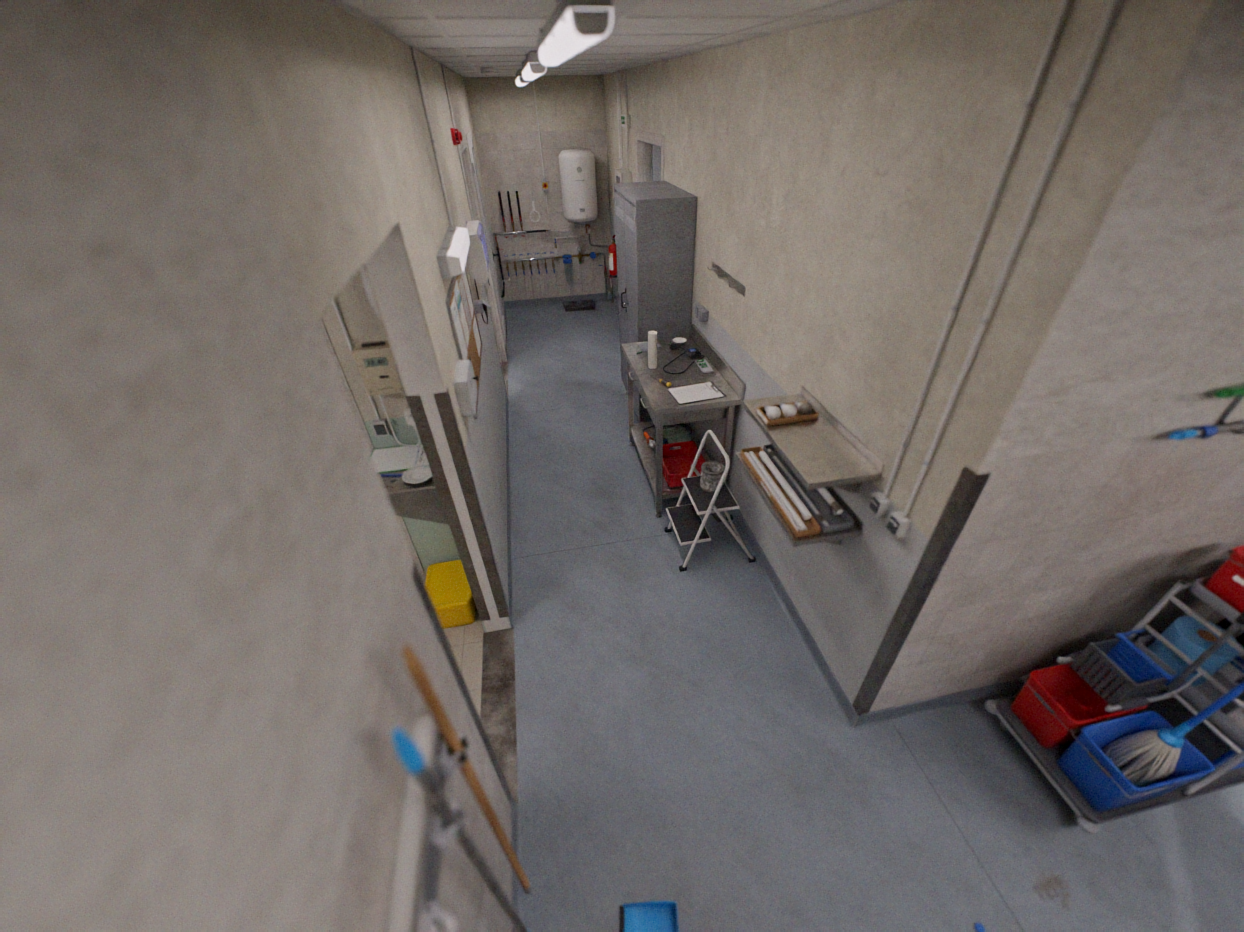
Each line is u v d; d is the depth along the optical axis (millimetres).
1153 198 1072
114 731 407
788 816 2135
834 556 2364
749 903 1909
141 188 523
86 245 447
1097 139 1067
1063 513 1710
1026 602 2034
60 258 420
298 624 698
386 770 918
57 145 433
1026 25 1176
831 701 2533
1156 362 1367
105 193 476
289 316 800
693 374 3450
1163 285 1216
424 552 3030
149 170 538
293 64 961
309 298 882
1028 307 1268
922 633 2015
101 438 434
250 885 534
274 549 667
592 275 7324
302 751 663
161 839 435
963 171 1395
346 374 2310
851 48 1763
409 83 2173
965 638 2116
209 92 670
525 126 6124
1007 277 1312
